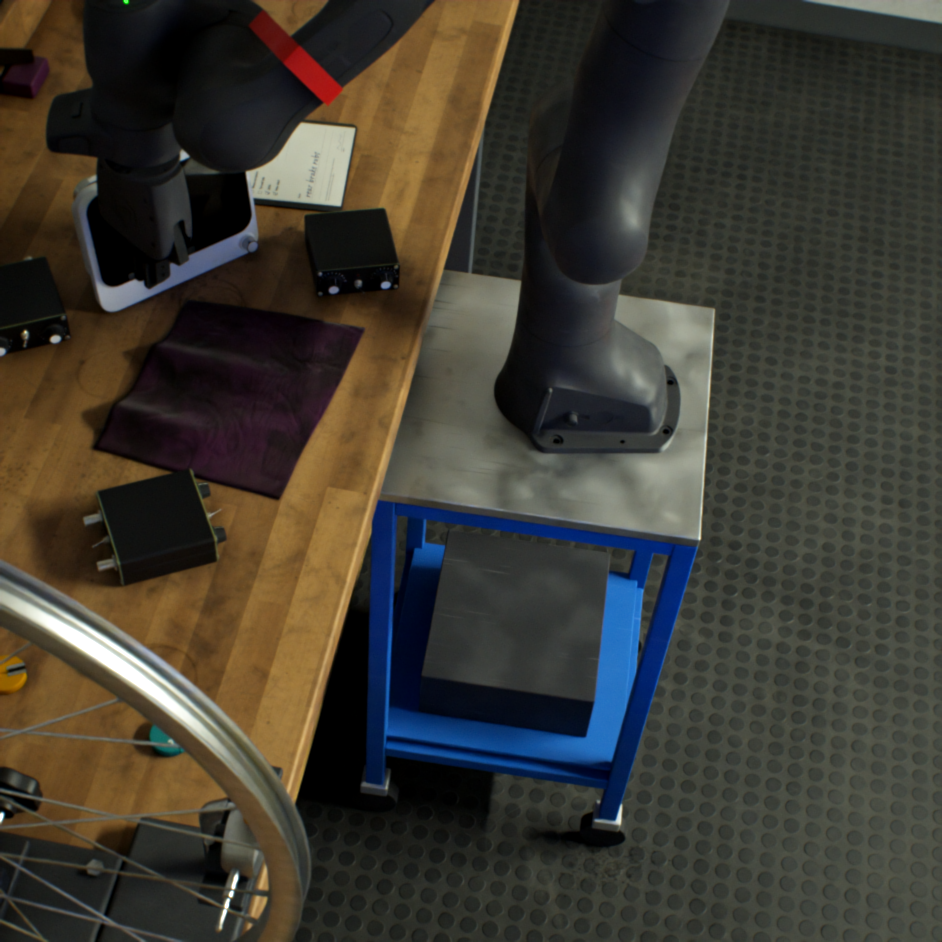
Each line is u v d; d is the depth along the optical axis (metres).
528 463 1.856
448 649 2.250
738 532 2.821
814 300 3.190
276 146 1.445
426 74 2.102
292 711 1.508
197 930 1.349
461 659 2.242
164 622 1.559
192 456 1.682
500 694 2.232
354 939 2.320
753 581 2.758
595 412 1.850
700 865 2.428
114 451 1.680
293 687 1.524
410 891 2.371
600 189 1.557
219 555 1.612
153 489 1.605
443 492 1.821
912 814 2.505
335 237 1.845
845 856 2.453
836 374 3.070
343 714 2.545
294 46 1.379
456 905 2.362
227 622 1.564
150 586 1.583
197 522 1.584
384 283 1.828
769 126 3.513
